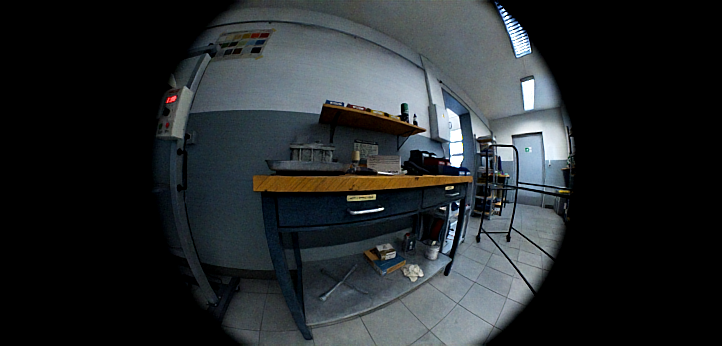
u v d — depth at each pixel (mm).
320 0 592
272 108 686
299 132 772
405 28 950
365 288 554
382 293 512
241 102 584
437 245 771
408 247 902
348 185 339
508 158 2322
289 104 733
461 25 666
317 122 820
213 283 298
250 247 609
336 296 483
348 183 339
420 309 478
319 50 789
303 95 769
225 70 480
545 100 862
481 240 1090
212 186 511
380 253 778
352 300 464
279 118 711
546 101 859
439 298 527
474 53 982
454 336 226
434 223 1172
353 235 934
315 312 362
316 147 499
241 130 602
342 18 850
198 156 454
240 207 602
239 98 573
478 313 296
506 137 2336
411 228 1198
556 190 893
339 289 536
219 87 483
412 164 684
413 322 394
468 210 1168
